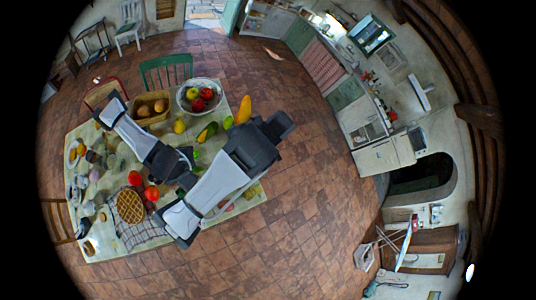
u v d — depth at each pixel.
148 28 1.187
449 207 0.993
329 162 2.106
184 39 1.650
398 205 2.154
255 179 0.254
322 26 2.257
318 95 2.550
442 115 1.030
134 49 1.172
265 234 1.382
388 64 1.556
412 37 0.931
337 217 1.872
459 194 0.808
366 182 2.470
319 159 2.027
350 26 1.776
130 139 0.198
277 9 1.805
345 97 2.167
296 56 2.756
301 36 2.322
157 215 0.180
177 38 1.594
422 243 1.232
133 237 0.367
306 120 2.155
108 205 0.340
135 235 0.376
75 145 0.250
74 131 0.254
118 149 0.441
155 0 0.764
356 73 1.869
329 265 1.564
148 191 0.431
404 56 1.256
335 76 2.127
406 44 1.103
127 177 0.403
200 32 1.843
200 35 1.820
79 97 0.572
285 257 1.375
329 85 2.338
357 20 1.581
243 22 1.956
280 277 1.262
